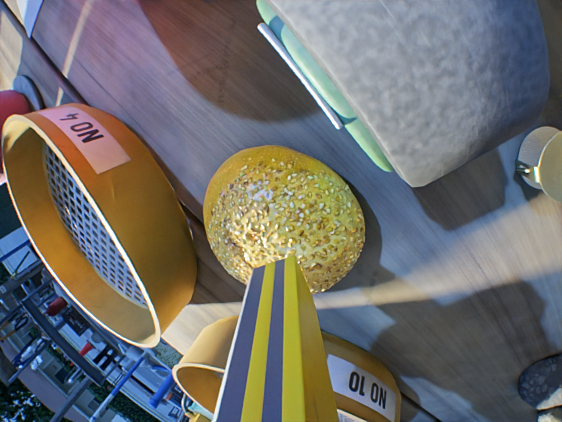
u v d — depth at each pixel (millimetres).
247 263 97
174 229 134
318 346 54
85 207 197
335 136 95
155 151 132
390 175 95
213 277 169
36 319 2439
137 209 113
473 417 160
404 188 95
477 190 83
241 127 107
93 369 2630
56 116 99
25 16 112
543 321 94
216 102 105
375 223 107
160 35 96
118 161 110
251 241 90
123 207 107
